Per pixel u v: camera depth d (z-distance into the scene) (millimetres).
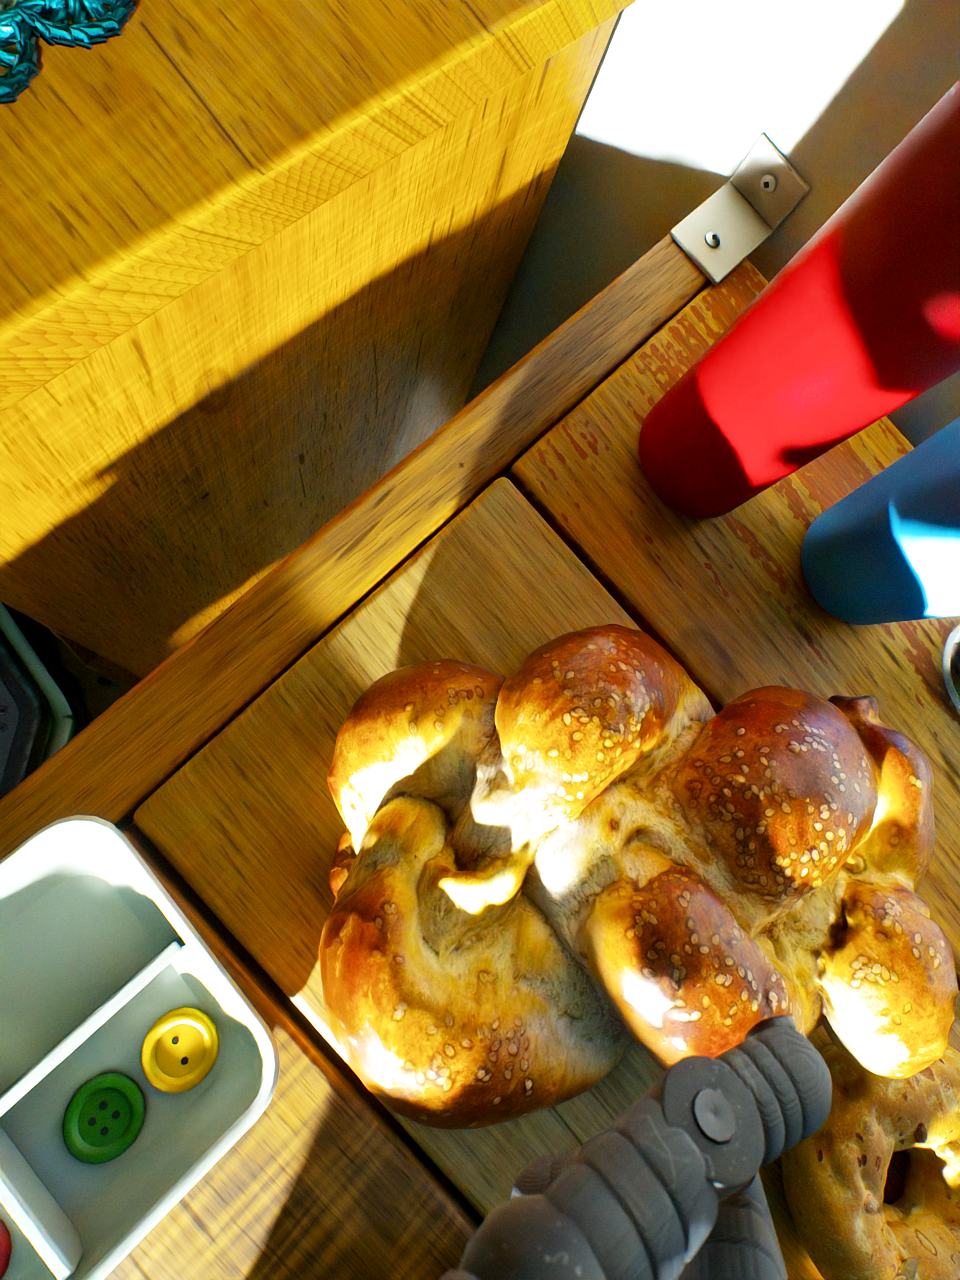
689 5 300
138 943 209
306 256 259
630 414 296
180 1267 198
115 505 292
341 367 359
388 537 258
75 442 240
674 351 308
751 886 195
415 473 266
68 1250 183
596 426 290
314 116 196
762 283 329
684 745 219
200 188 183
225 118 189
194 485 334
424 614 255
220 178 185
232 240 198
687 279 318
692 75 318
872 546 251
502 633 261
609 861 197
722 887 198
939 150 151
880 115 275
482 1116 184
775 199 323
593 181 394
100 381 225
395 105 207
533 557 271
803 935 215
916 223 158
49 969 202
